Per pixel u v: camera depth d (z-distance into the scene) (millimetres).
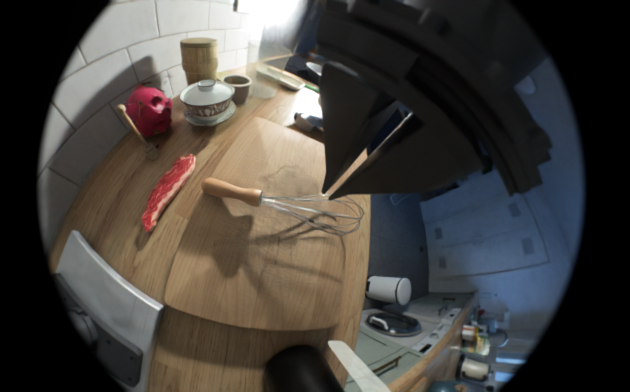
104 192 69
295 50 743
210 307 93
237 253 138
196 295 92
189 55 124
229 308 102
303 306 138
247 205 169
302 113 300
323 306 147
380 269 1299
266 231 166
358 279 211
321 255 183
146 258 86
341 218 228
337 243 203
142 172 118
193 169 166
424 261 1778
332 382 60
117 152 95
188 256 107
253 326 102
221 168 172
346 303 180
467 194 1530
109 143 81
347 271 210
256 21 250
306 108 381
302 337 128
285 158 231
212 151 195
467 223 1394
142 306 52
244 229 154
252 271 136
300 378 63
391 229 1672
